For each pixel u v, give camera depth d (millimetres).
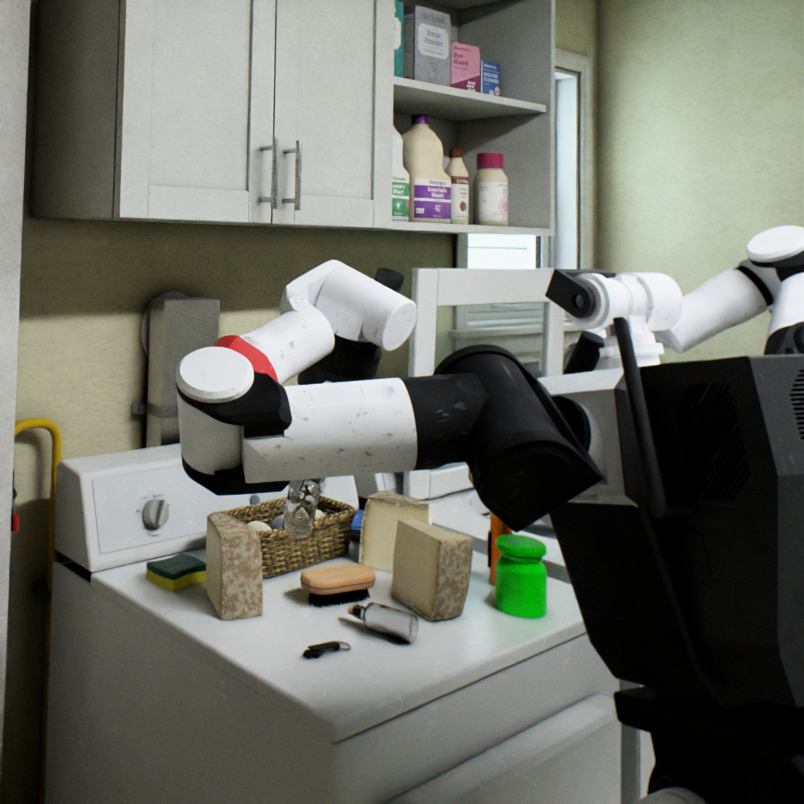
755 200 2614
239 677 1218
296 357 982
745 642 770
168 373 1845
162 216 1553
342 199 1818
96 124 1574
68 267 1800
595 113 3001
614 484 855
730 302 1255
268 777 1163
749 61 2648
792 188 2540
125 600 1442
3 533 1568
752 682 780
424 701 1175
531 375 930
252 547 1385
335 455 855
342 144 1835
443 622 1374
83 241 1822
